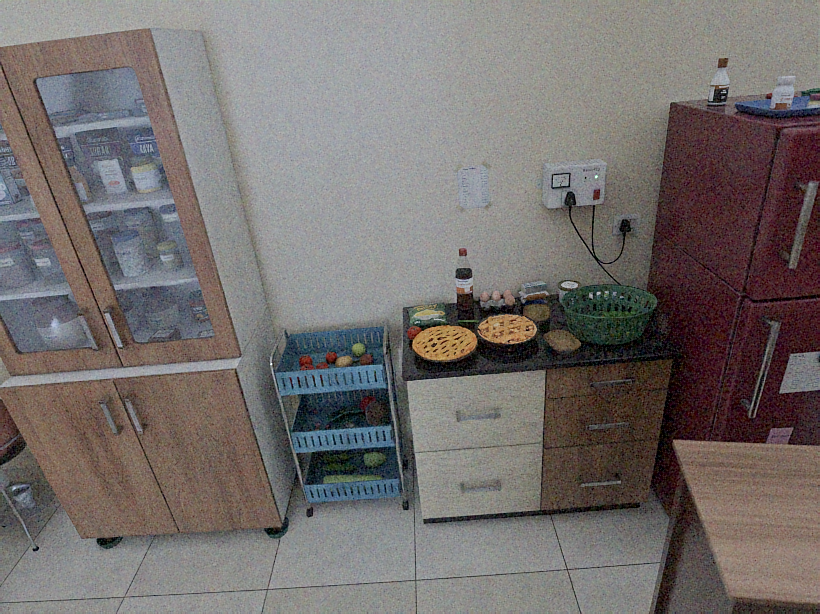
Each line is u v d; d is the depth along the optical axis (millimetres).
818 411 1637
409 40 1780
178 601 2032
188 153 1581
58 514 2500
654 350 1781
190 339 1849
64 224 1644
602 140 1940
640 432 1952
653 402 1886
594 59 1811
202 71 1741
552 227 2097
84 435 1942
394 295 2235
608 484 2025
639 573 1957
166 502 2113
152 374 1839
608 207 2060
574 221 2086
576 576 1973
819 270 1408
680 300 1876
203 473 2034
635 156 1967
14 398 1861
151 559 2221
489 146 1948
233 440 1956
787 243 1371
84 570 2198
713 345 1679
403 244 2127
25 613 2037
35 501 2377
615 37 1779
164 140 1524
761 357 1539
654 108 1887
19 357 1873
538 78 1839
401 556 2126
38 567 2231
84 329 1777
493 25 1760
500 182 2011
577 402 1883
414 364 1846
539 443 1974
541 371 1819
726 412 1640
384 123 1907
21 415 1897
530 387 1851
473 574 2023
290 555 2179
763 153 1352
